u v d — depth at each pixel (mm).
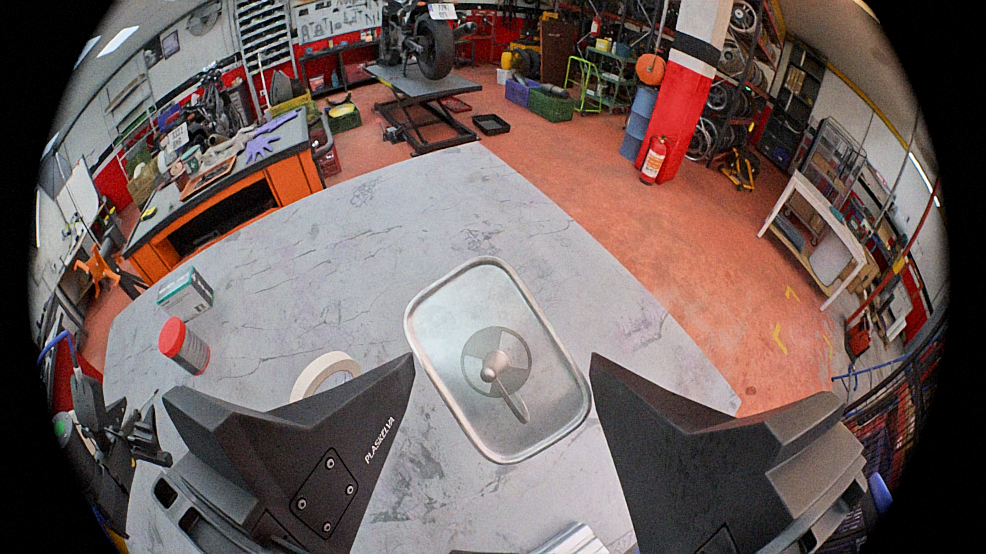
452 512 274
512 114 3209
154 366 299
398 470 303
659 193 2318
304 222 582
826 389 1021
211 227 726
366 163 2360
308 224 578
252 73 2913
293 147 650
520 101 3424
